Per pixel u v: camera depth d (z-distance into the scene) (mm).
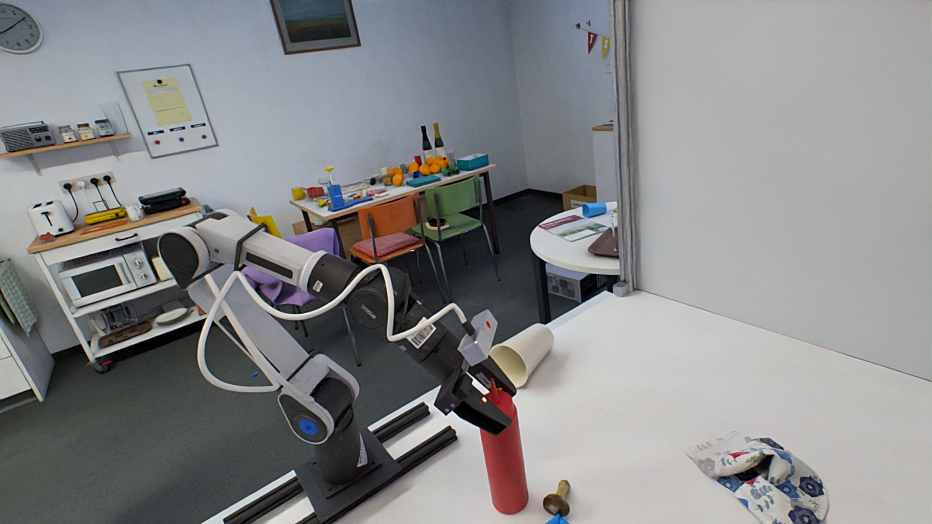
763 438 705
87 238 2868
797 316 902
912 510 585
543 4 4468
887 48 681
